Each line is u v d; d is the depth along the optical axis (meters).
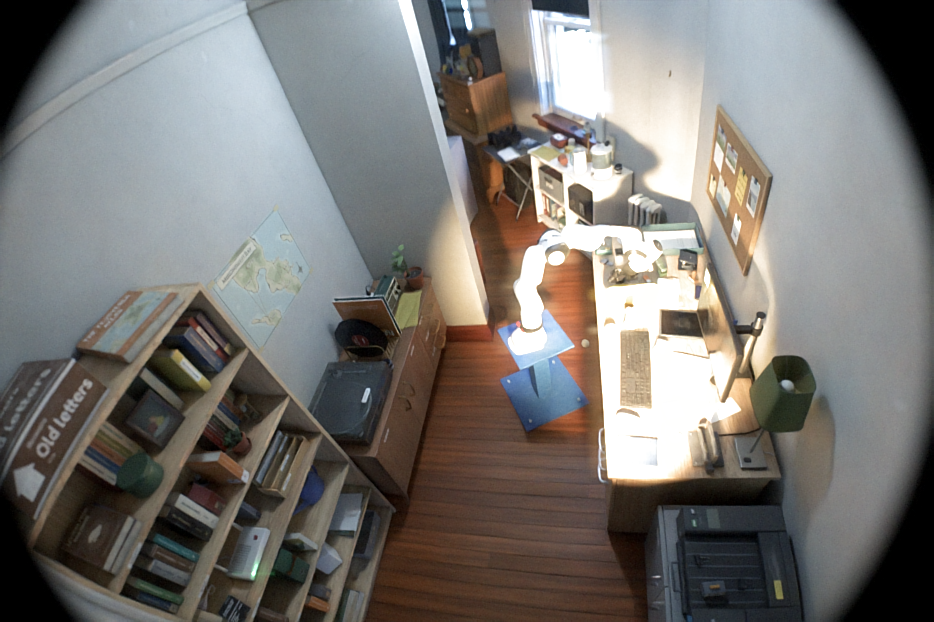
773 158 1.490
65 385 0.887
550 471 2.482
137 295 1.241
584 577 2.051
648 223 3.036
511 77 4.179
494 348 3.239
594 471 2.419
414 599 2.157
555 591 2.036
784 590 1.203
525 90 4.058
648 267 2.109
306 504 1.893
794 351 1.421
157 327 1.130
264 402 1.662
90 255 1.205
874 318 0.952
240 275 1.841
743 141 1.723
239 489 1.403
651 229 2.604
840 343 1.122
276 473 1.717
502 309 3.512
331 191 2.563
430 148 2.257
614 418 1.820
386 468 2.158
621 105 2.954
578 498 2.335
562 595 2.015
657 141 2.801
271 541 1.551
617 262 2.491
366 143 2.296
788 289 1.453
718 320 1.608
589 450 2.514
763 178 1.570
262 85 1.984
